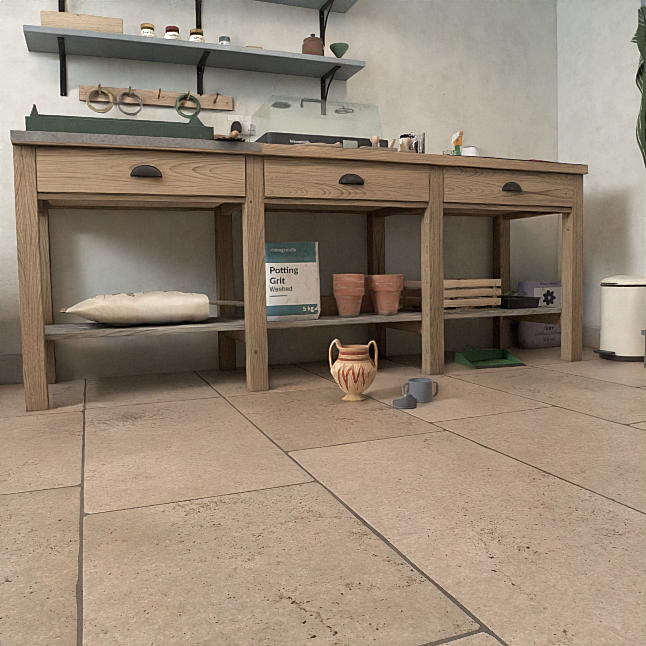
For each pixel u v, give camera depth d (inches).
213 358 106.31
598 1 118.35
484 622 28.15
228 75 104.13
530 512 40.97
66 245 96.32
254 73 105.79
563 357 107.99
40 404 74.98
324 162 86.75
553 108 130.40
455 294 103.07
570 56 126.40
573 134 127.01
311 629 27.94
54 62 93.85
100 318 82.18
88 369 98.73
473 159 94.97
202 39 96.52
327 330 113.95
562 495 43.86
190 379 96.15
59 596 30.98
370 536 37.92
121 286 99.86
